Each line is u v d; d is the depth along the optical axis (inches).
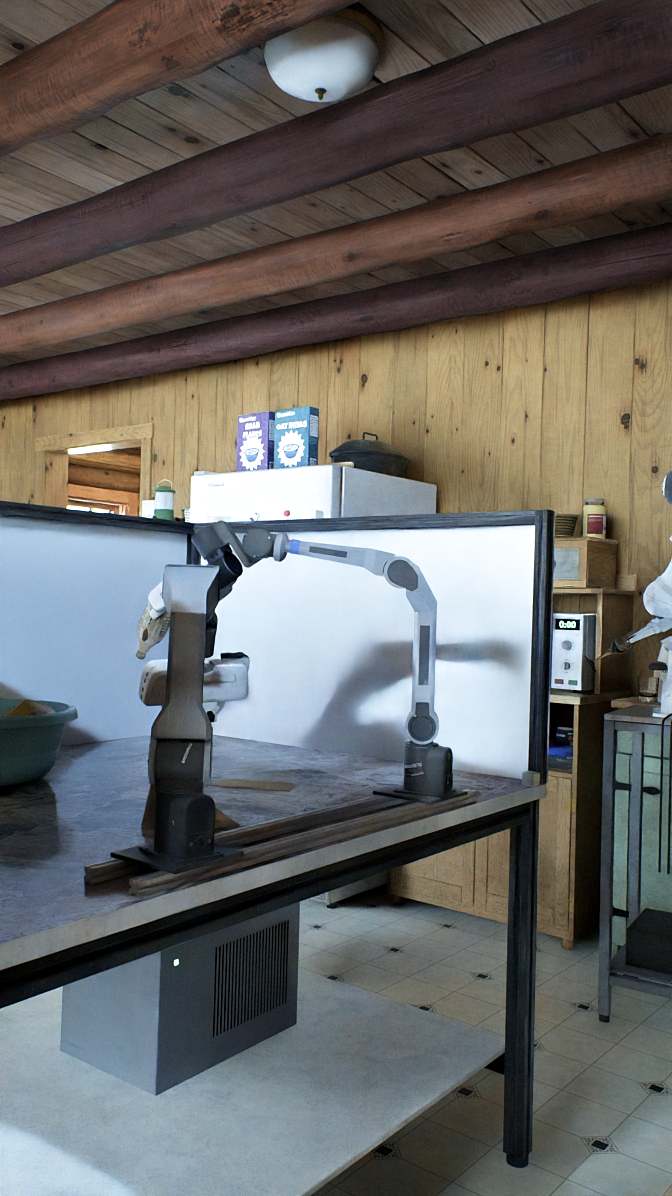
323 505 144.07
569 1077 97.20
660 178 101.98
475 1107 90.82
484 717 86.34
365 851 62.12
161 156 111.12
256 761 89.38
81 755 90.16
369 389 177.32
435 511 165.27
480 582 86.82
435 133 91.85
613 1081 96.76
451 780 71.12
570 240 132.56
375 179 115.23
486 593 86.43
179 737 52.48
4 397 217.79
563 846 132.68
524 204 110.94
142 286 150.67
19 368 209.73
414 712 70.42
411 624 91.15
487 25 84.82
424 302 147.01
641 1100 93.31
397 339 173.71
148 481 213.11
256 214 126.58
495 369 161.44
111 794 72.80
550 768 136.08
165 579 56.96
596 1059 101.24
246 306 165.86
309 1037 82.90
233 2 74.02
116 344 191.36
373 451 154.35
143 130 105.19
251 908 54.33
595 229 128.60
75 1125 68.57
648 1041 105.91
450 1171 80.66
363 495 149.37
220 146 107.83
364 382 178.05
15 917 44.78
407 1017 87.44
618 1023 110.13
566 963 127.87
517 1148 81.44
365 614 94.38
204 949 76.22
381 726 93.01
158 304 149.35
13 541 90.66
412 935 136.53
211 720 72.48
